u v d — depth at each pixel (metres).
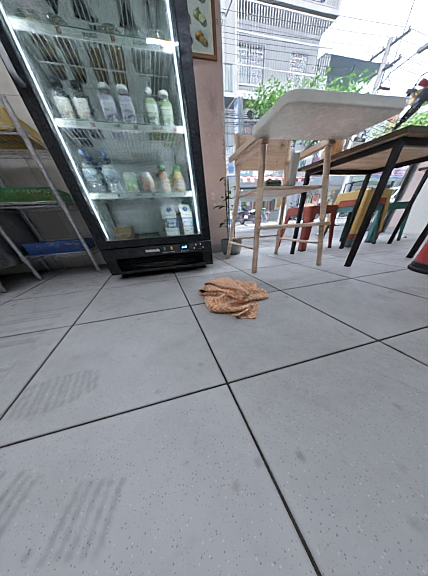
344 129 0.705
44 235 1.308
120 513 0.198
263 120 0.630
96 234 0.871
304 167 1.098
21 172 1.094
